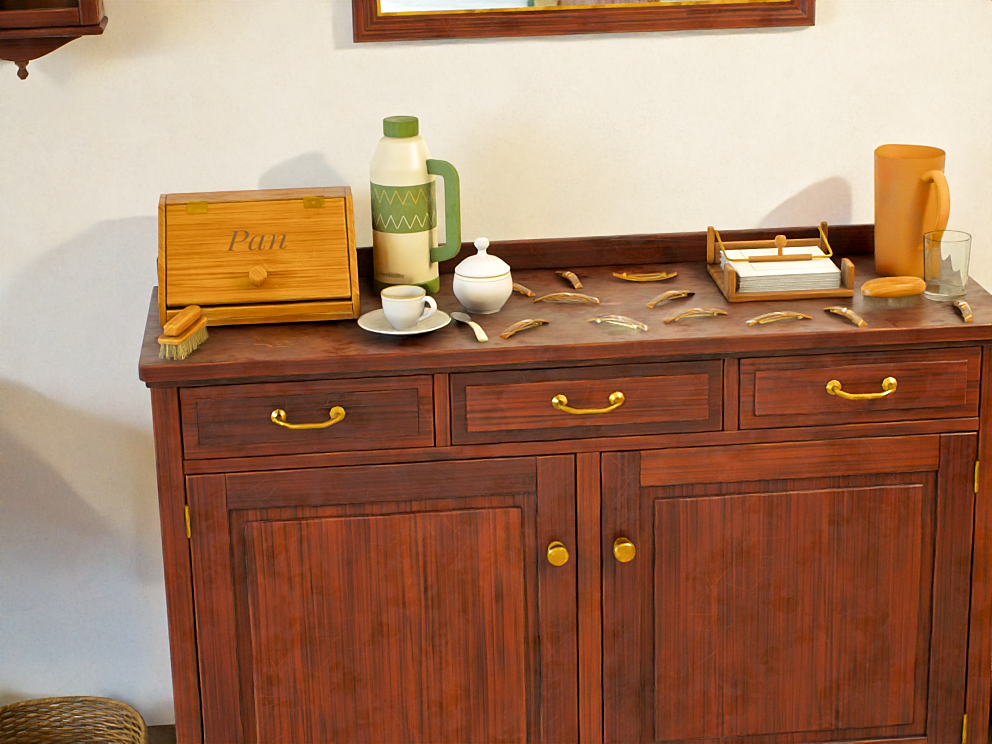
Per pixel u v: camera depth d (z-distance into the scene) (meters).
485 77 3.507
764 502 3.313
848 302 3.358
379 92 3.497
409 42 3.477
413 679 3.342
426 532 3.271
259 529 3.243
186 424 3.180
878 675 3.422
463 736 3.380
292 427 3.158
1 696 3.744
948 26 3.559
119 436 3.626
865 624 3.392
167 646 3.748
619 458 3.265
